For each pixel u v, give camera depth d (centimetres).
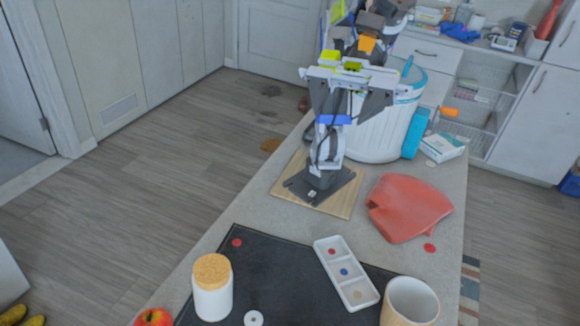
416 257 90.3
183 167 247.3
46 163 234.8
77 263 181.3
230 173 247.7
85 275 176.7
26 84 209.8
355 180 110.0
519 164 266.5
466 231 228.8
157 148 260.4
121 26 242.7
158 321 64.4
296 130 129.8
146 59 274.1
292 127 301.9
